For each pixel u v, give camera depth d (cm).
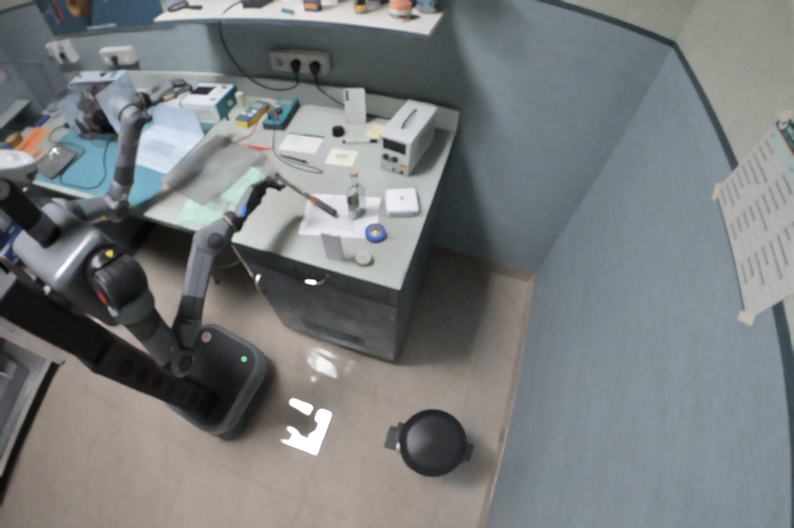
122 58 134.9
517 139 129.6
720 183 55.3
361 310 129.7
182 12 96.0
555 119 116.4
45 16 117.3
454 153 145.7
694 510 41.1
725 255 51.4
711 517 37.3
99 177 120.0
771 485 29.9
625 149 106.8
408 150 109.6
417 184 119.3
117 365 85.8
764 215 42.7
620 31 82.4
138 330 71.7
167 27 120.6
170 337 81.0
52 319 63.4
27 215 55.4
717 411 44.3
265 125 130.0
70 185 117.7
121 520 135.7
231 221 85.3
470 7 92.3
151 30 122.8
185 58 134.3
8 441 133.4
